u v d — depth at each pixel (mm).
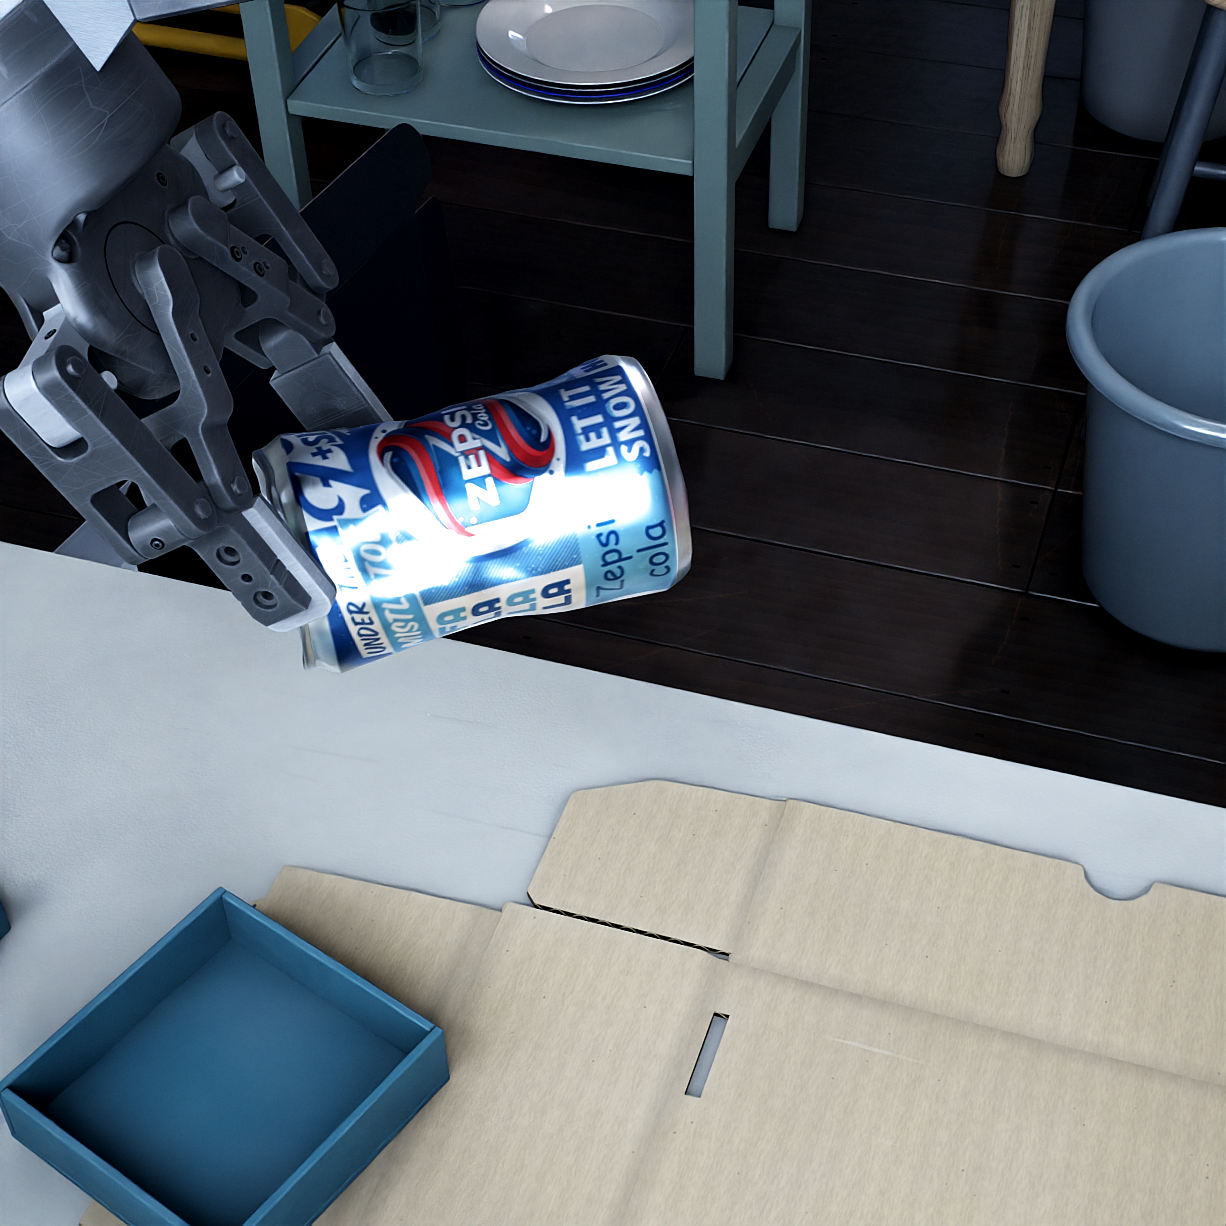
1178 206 1867
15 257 516
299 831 684
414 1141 596
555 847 671
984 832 674
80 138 507
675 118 1996
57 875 673
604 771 698
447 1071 606
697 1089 608
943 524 1930
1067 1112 596
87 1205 587
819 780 693
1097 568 1810
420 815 687
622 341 2148
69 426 507
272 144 2079
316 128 2466
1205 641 1777
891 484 1973
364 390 616
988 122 2429
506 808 688
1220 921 642
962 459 1996
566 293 2212
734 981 632
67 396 501
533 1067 612
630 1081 607
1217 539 1688
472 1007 628
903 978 631
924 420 2040
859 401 2065
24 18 497
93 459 513
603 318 2177
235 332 598
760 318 2169
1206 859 664
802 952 639
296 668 738
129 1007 616
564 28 2074
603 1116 599
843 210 2308
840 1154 588
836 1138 592
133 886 669
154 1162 590
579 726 713
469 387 2100
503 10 2078
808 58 2162
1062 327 2142
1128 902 649
